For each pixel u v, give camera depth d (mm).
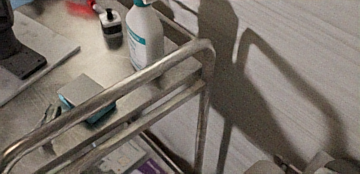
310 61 607
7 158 487
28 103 679
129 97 686
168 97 1111
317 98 635
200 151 933
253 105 792
